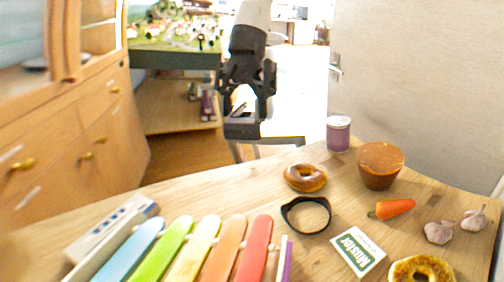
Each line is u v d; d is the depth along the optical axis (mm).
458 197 261
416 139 552
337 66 802
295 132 554
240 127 143
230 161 635
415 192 287
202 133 705
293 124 602
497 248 105
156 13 861
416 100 574
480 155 422
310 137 1312
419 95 571
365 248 118
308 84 2466
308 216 167
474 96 473
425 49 580
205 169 441
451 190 288
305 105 1863
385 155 329
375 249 118
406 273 75
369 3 732
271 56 647
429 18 584
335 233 144
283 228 120
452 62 525
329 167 338
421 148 536
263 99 209
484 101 454
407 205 215
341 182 294
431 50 568
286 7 4942
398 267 85
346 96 761
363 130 689
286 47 4303
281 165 288
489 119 435
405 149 569
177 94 770
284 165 292
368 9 732
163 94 639
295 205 184
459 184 430
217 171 165
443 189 294
